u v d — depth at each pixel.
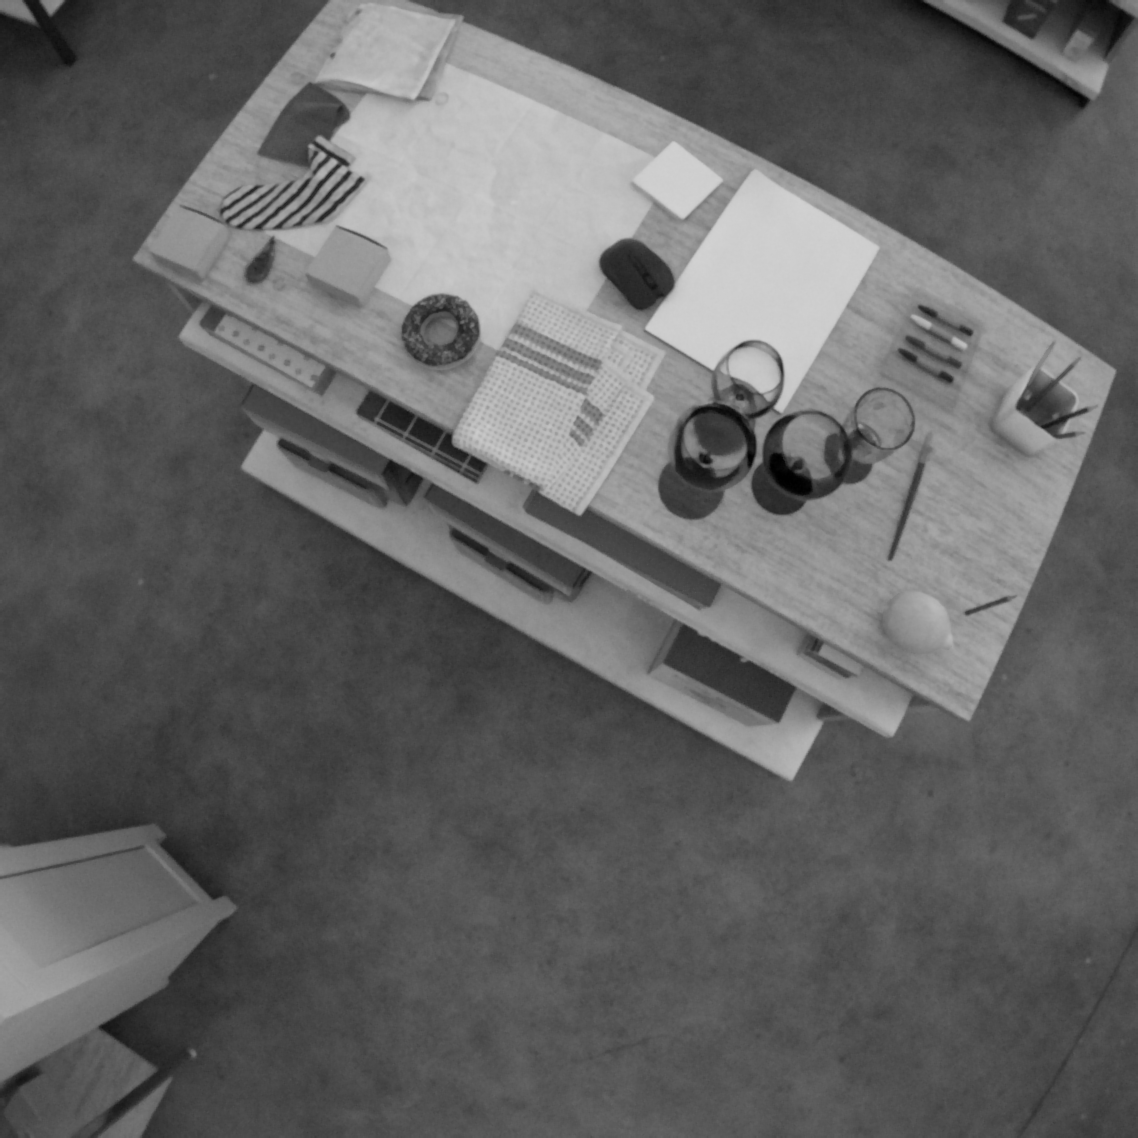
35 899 1.529
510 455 1.407
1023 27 2.426
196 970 2.238
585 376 1.423
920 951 2.235
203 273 1.459
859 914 2.251
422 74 1.502
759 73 2.554
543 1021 2.222
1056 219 2.496
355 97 1.513
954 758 2.299
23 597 2.364
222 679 2.335
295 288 1.466
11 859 1.553
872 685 1.595
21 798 2.294
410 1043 2.215
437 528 2.260
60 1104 2.010
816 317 1.450
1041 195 2.506
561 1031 2.218
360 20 1.527
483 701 2.326
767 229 1.470
